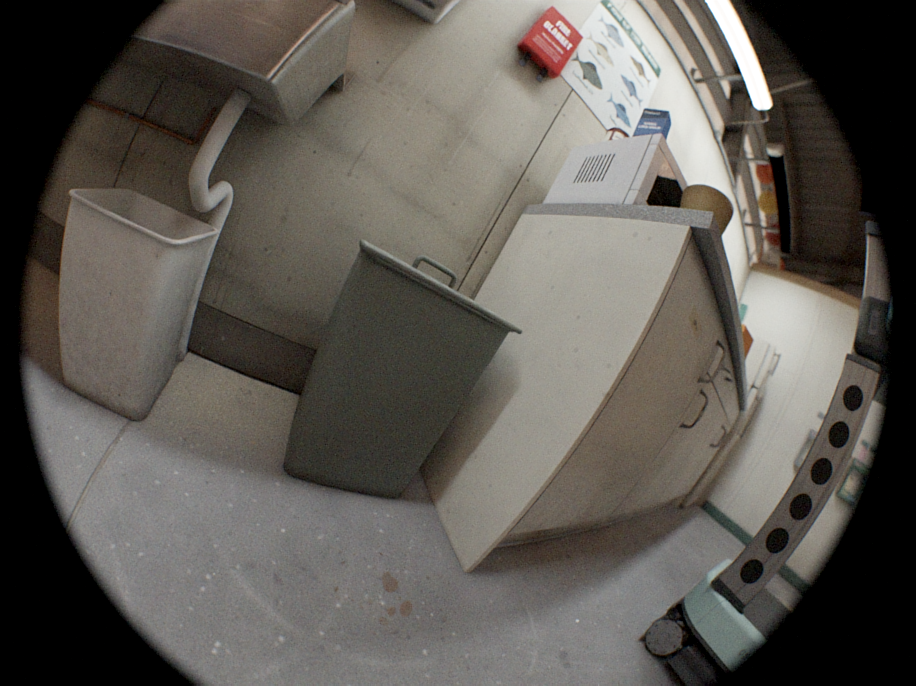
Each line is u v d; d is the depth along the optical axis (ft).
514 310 2.516
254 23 0.703
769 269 6.281
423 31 1.929
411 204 2.562
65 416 0.676
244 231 2.062
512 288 2.659
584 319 1.858
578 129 2.905
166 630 0.384
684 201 1.788
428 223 2.688
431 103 2.265
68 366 0.782
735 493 5.268
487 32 2.114
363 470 1.959
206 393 1.915
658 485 3.022
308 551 1.331
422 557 1.735
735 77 2.600
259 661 0.561
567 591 1.873
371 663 0.836
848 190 4.105
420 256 2.040
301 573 1.167
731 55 4.307
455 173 2.606
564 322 1.997
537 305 2.296
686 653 0.911
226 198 1.707
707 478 5.012
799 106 3.791
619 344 1.573
